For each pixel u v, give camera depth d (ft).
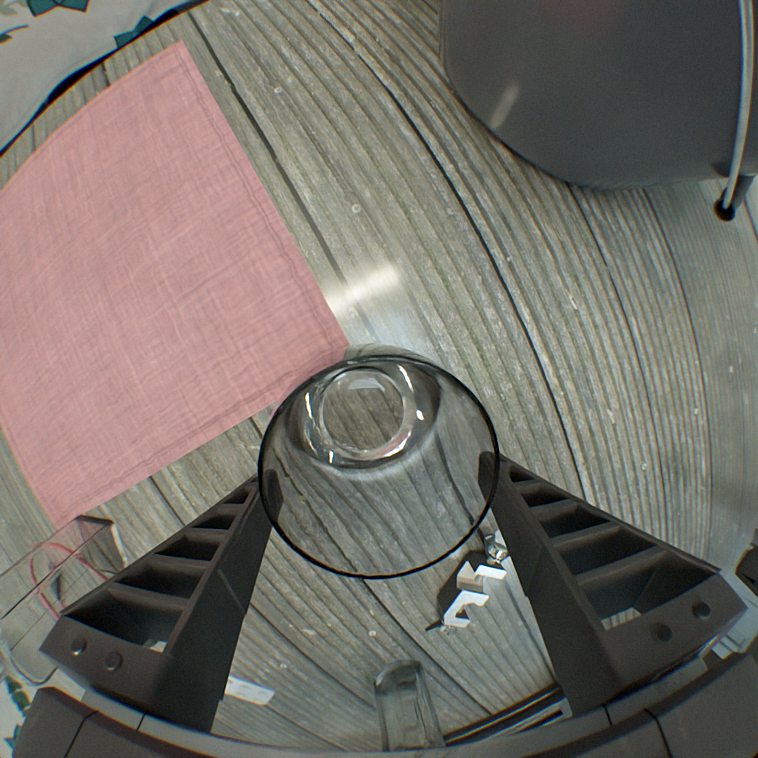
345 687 0.734
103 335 0.568
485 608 0.739
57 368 0.560
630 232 0.669
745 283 0.749
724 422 0.789
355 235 0.609
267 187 0.579
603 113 0.321
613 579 0.173
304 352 0.620
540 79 0.340
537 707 0.769
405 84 0.577
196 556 0.270
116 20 0.368
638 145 0.339
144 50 0.481
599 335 0.685
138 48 0.476
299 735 0.758
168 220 0.559
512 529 0.275
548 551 0.206
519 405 0.679
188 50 0.503
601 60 0.233
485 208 0.627
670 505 0.788
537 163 0.581
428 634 0.676
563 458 0.708
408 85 0.578
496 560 0.640
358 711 0.757
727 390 0.776
